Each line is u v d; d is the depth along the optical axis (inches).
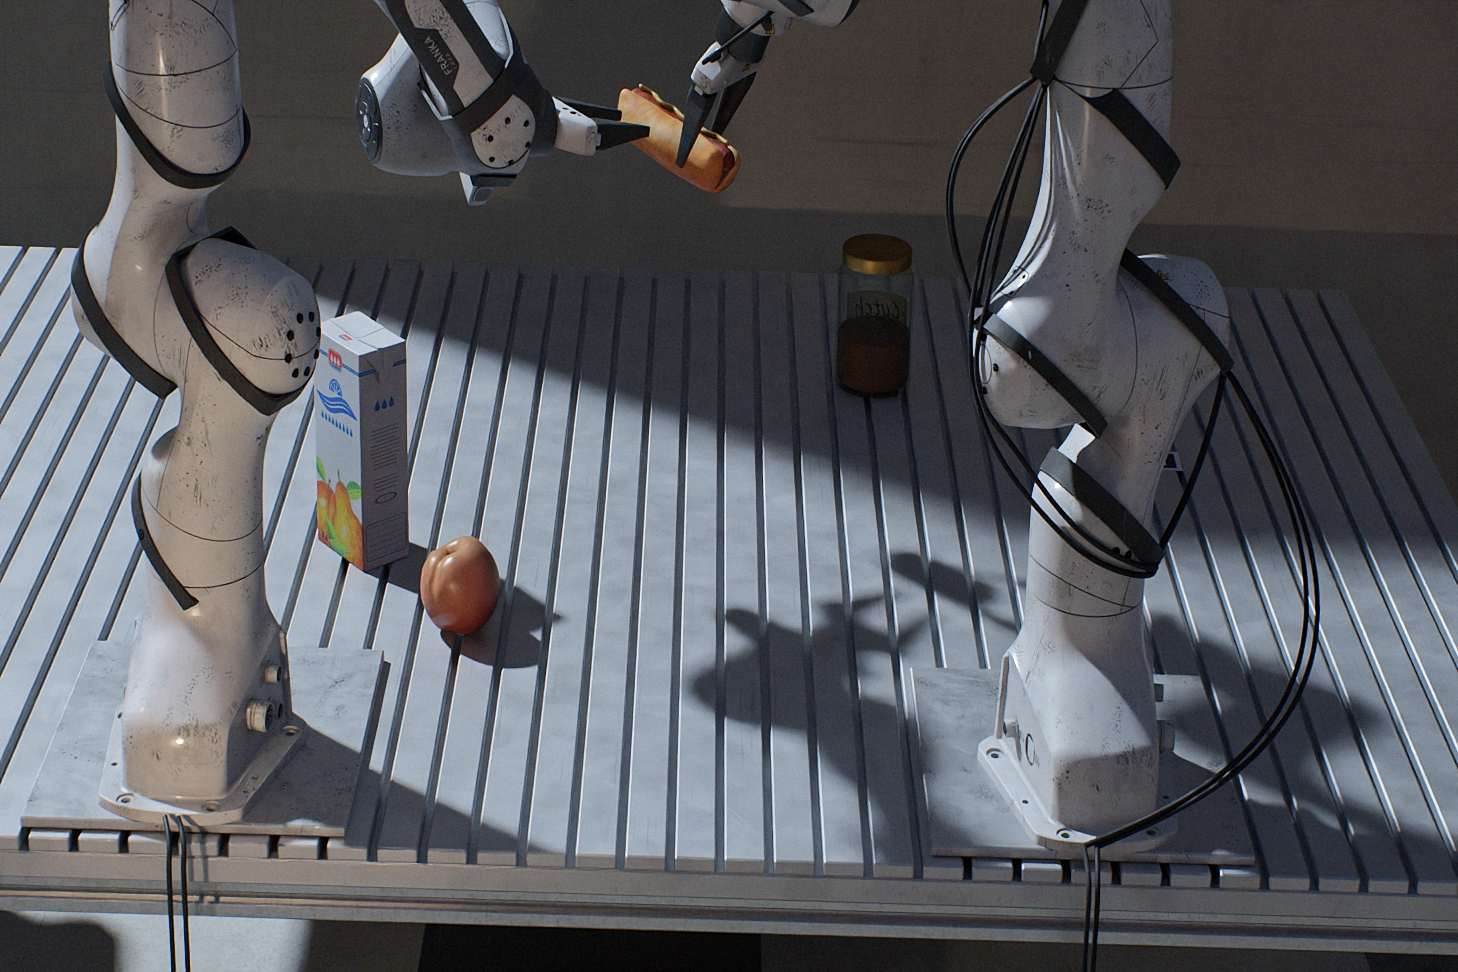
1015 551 114.66
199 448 93.39
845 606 111.12
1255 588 112.52
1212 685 105.42
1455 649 108.58
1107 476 94.91
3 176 155.80
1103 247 91.40
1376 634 109.36
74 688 101.60
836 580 111.89
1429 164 153.75
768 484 119.46
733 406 126.49
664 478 119.65
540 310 135.73
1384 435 127.30
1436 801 98.60
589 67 153.07
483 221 156.00
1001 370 91.85
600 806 96.54
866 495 118.83
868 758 99.92
